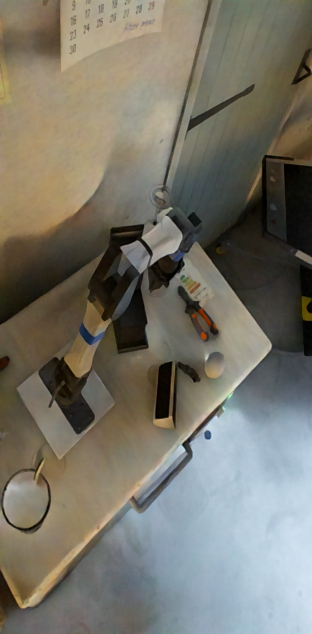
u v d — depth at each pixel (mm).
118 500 1255
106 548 1994
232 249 2716
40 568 1147
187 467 2219
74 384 1195
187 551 2063
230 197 2507
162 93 1401
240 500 2210
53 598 1873
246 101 1864
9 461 1233
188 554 2059
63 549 1176
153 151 1591
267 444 2359
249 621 2000
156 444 1342
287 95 2141
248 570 2087
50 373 1329
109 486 1265
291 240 1979
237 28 1463
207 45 1377
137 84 1283
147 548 2031
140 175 1636
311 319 2625
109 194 1567
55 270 1634
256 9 1470
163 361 1455
